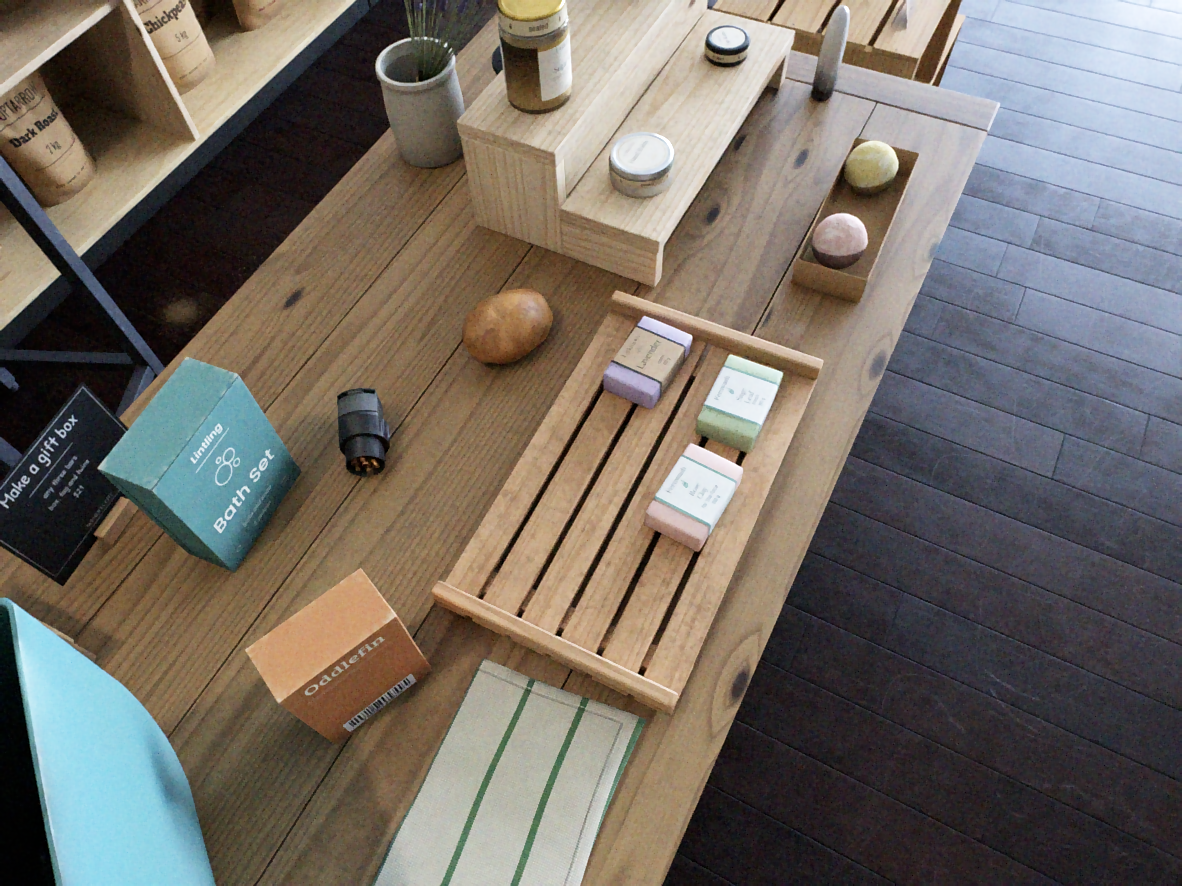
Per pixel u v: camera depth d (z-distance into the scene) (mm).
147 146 2227
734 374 790
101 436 758
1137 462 1710
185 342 2027
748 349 822
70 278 1587
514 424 835
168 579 771
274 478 781
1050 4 2494
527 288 926
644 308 849
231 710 706
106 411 756
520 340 834
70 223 2092
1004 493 1692
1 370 1930
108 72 2171
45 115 2006
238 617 748
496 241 965
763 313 891
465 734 681
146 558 784
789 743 1473
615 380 799
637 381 793
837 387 834
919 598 1593
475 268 945
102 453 765
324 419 852
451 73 952
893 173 924
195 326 2052
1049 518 1659
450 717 691
